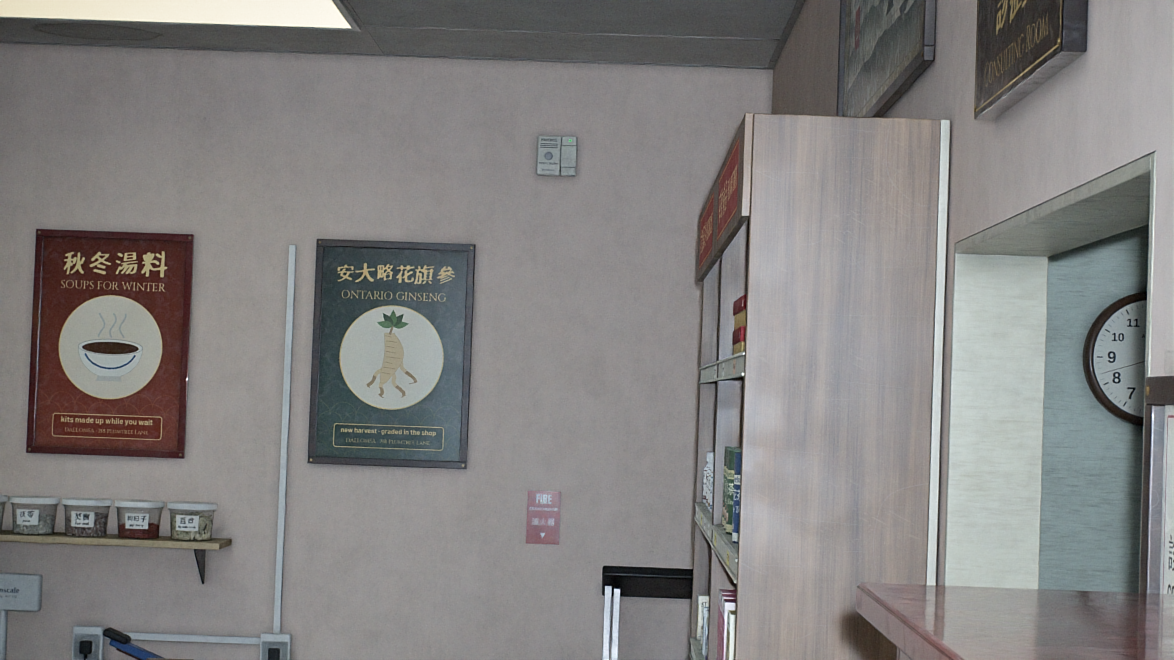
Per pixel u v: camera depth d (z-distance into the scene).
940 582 2.809
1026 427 2.770
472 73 6.485
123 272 6.477
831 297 2.845
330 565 6.442
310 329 6.467
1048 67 2.116
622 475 6.435
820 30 4.895
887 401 2.839
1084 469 4.701
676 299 6.450
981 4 2.493
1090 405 4.705
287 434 6.442
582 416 6.443
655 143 6.467
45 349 6.473
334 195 6.480
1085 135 2.018
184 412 6.448
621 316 6.451
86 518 6.287
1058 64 2.096
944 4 2.962
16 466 6.469
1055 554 4.695
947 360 2.818
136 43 6.443
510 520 6.436
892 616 1.153
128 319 6.472
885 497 2.835
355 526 6.444
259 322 6.471
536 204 6.468
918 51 3.165
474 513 6.439
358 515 6.445
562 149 6.438
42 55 6.510
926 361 2.840
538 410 6.446
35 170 6.499
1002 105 2.390
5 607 6.321
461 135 6.479
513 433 6.445
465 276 6.458
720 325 3.634
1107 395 4.678
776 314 2.846
